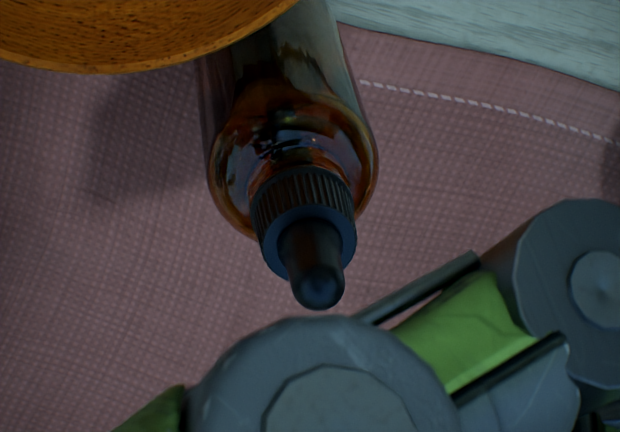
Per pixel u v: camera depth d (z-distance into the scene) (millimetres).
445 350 128
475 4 387
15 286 412
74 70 324
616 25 395
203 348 432
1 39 322
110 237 406
